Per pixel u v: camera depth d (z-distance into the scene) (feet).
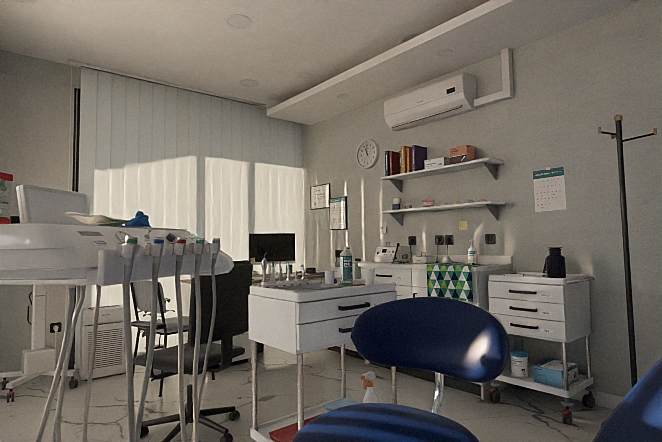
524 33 9.721
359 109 14.765
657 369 1.749
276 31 10.729
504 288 8.969
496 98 10.578
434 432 3.084
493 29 9.513
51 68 12.191
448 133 11.889
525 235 10.119
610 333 8.699
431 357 3.738
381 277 11.583
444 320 3.809
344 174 15.286
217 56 12.093
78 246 2.451
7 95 11.494
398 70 11.695
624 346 8.504
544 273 9.163
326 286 6.490
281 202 16.579
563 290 8.075
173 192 13.863
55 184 12.082
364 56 12.254
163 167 13.691
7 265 2.385
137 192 13.138
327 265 15.894
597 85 9.012
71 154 12.383
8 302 11.239
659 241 8.111
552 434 7.523
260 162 16.103
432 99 11.541
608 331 8.727
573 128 9.357
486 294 9.549
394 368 6.458
